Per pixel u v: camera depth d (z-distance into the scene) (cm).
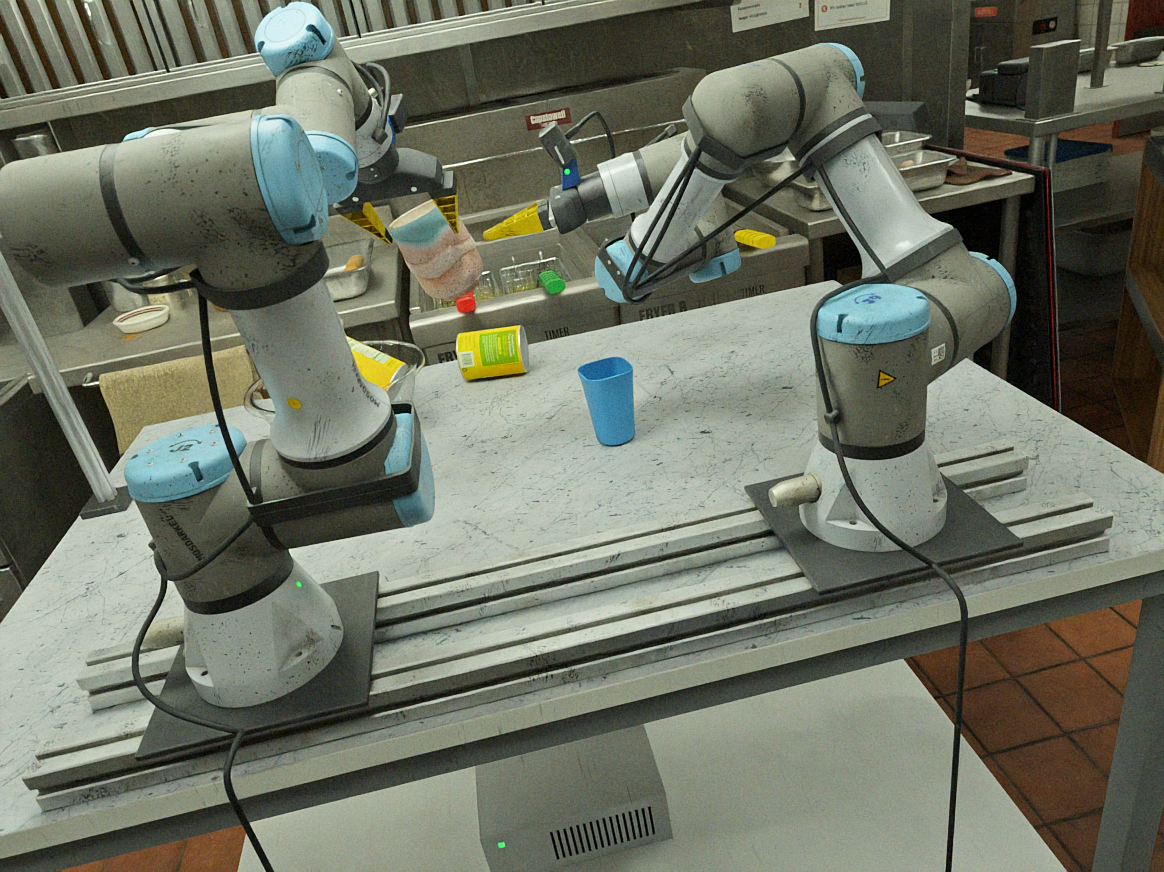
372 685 67.5
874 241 74.8
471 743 70.5
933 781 128.8
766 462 96.4
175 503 60.3
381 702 67.2
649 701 71.8
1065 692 168.0
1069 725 160.9
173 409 170.1
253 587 65.1
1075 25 694.0
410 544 93.1
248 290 50.0
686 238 84.3
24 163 47.3
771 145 73.1
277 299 50.8
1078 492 81.7
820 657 72.9
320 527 62.5
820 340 67.9
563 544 81.0
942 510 71.8
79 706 77.4
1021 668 175.3
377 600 77.6
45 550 172.0
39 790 66.2
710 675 70.3
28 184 46.3
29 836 65.7
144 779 66.6
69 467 188.7
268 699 66.8
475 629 78.0
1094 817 143.6
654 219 75.1
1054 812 145.6
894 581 71.7
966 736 162.5
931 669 179.0
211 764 67.1
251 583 64.9
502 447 110.8
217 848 167.7
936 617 71.7
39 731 75.2
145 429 138.0
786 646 70.3
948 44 233.6
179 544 61.9
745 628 70.3
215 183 46.3
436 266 93.5
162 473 59.7
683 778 136.8
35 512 171.6
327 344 55.3
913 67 234.6
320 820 141.1
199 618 65.4
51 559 103.5
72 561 102.2
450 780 144.2
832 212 187.9
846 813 126.3
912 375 66.2
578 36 215.8
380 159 80.3
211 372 55.4
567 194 91.6
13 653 86.8
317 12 68.5
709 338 133.3
